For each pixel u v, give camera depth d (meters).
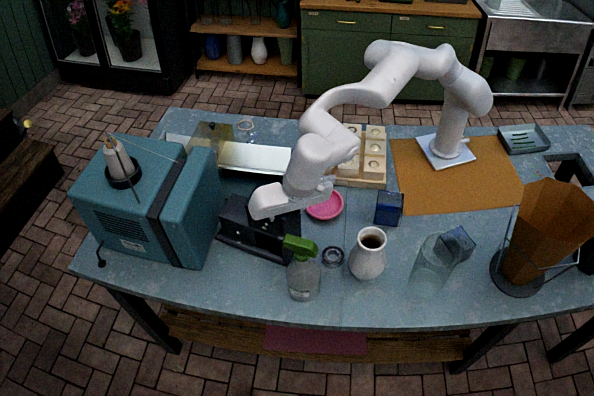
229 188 1.074
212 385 1.058
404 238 0.941
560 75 3.008
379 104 0.796
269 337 1.136
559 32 2.516
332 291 0.790
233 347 1.084
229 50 3.148
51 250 1.487
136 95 2.911
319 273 0.750
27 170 1.686
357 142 0.725
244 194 1.058
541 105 2.960
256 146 1.139
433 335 1.151
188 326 1.137
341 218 1.007
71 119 2.522
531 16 2.542
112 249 0.821
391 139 1.337
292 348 1.101
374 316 0.727
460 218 0.998
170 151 0.896
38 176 1.759
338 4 2.575
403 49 0.848
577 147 1.255
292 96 3.049
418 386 1.090
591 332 0.925
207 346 1.218
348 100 0.822
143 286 0.740
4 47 2.259
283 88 3.152
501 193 1.079
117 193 0.743
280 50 3.200
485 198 1.064
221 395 1.024
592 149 1.236
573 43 2.549
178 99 2.914
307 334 1.159
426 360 1.054
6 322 1.048
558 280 0.764
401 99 2.984
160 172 0.824
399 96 2.889
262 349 1.090
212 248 0.880
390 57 0.836
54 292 1.276
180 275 0.790
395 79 0.803
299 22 2.893
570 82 2.727
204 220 0.849
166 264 0.812
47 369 0.930
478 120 2.792
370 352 1.097
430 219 1.001
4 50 2.259
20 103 2.428
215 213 0.936
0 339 0.966
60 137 2.318
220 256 0.860
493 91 2.829
